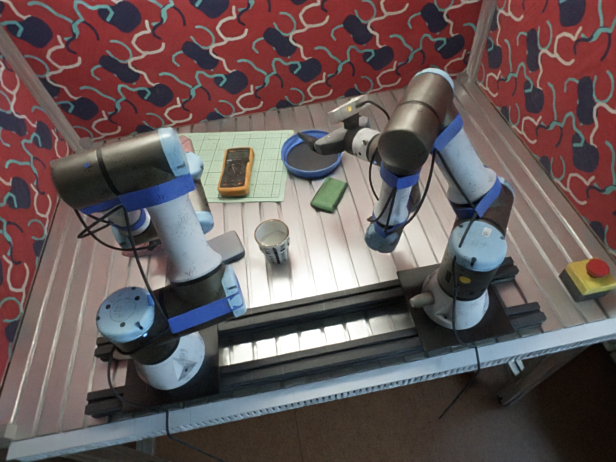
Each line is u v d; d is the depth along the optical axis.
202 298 0.602
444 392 1.502
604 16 0.767
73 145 1.226
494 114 1.198
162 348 0.642
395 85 1.299
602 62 0.794
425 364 0.758
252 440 1.450
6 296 0.850
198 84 1.172
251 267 0.922
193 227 0.589
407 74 1.274
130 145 0.528
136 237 0.713
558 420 1.412
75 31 0.996
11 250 0.891
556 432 1.389
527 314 0.766
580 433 1.381
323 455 1.403
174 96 1.188
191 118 1.259
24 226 0.949
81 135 1.233
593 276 0.777
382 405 1.491
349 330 0.809
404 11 1.110
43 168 1.068
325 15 1.080
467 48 1.237
